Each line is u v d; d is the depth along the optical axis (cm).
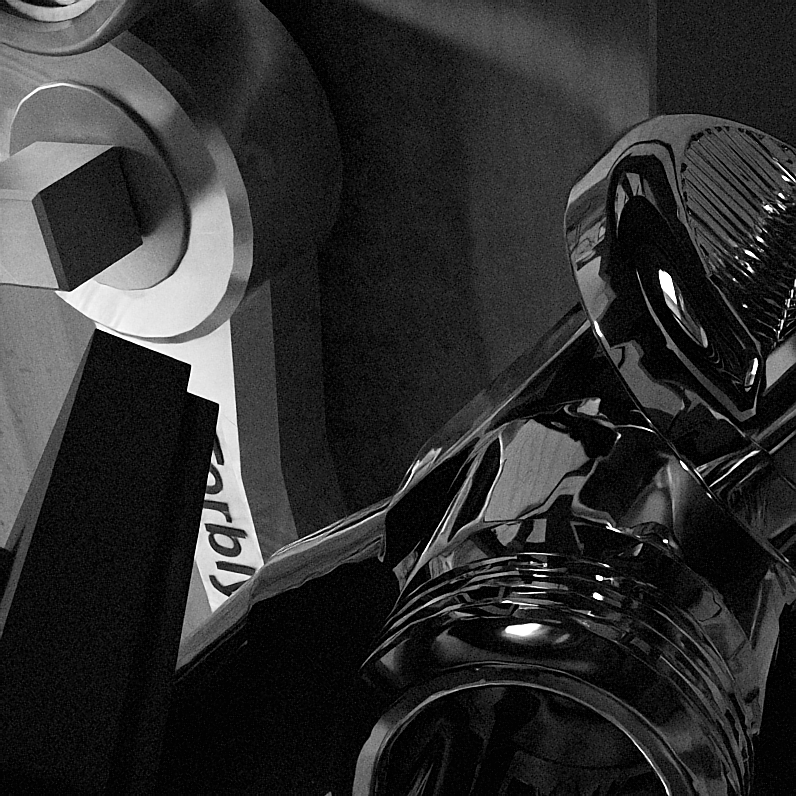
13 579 9.4
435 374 29.3
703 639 9.1
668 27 20.8
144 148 26.7
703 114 10.7
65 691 8.4
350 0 27.0
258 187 26.5
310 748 11.0
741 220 10.2
